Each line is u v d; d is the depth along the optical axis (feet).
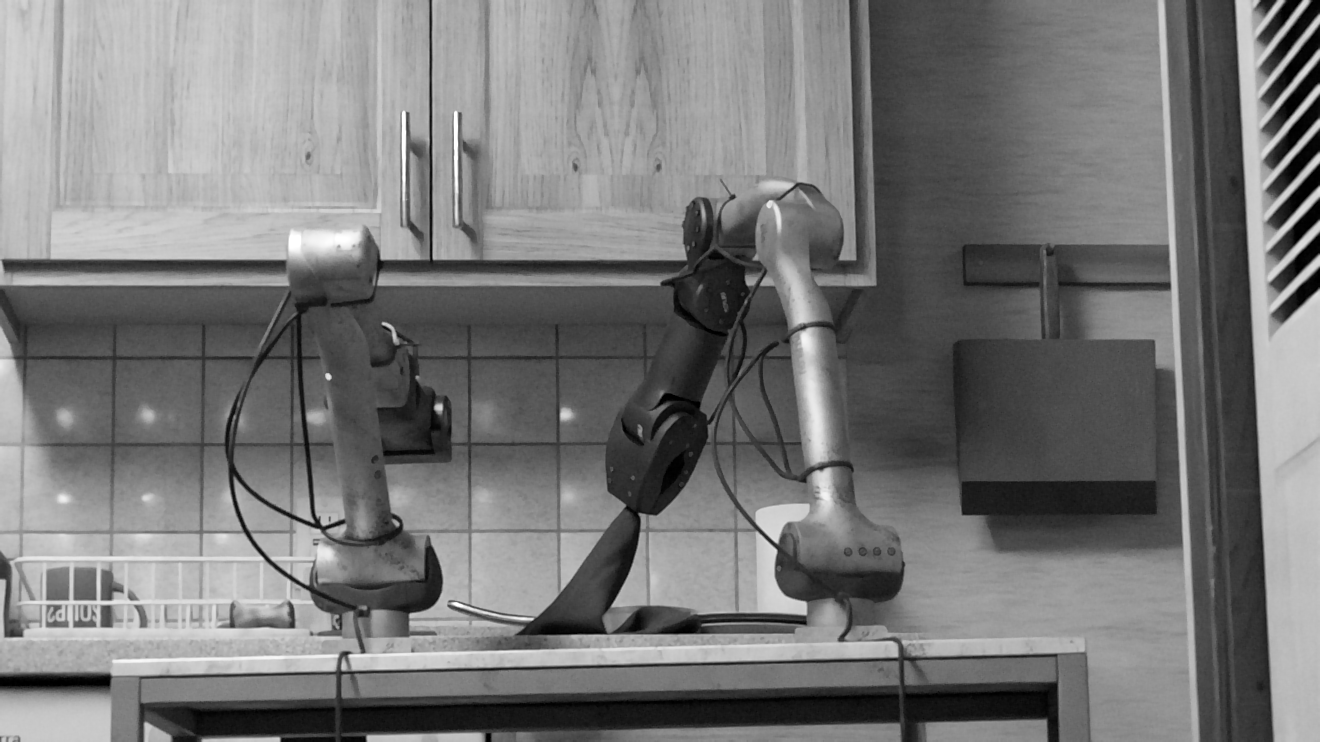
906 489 14.417
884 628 10.947
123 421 14.274
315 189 13.447
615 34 13.639
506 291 13.886
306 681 10.736
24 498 14.183
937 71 14.805
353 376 10.810
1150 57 14.877
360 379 10.828
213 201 13.421
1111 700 14.284
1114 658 14.322
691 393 12.398
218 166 13.429
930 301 14.592
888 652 10.619
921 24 14.845
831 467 11.234
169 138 13.440
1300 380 9.423
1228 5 10.187
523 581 14.238
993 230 14.673
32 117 13.420
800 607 13.797
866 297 13.737
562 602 12.356
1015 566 14.377
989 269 14.582
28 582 13.379
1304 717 9.409
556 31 13.627
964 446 14.236
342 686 10.725
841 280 13.551
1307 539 9.378
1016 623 14.327
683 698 11.494
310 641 12.042
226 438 10.828
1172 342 14.619
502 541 14.267
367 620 11.146
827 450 11.259
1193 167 10.132
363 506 11.065
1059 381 14.281
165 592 14.138
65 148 13.429
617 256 13.449
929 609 14.317
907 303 14.584
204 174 13.420
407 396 11.328
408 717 11.586
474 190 13.468
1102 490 14.259
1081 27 14.886
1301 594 9.442
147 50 13.508
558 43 13.617
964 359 14.263
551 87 13.578
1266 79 9.952
